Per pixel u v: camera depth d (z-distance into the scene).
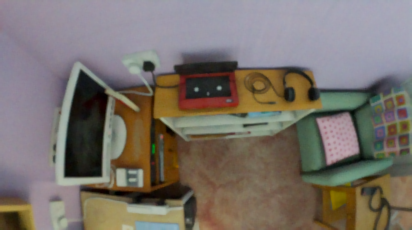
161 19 0.456
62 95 0.653
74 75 0.465
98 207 0.656
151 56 0.585
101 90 0.646
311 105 0.701
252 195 1.346
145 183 0.706
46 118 0.538
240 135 1.425
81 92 0.510
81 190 0.715
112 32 0.465
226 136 1.425
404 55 0.514
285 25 0.500
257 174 1.396
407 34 0.367
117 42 0.519
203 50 0.634
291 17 0.461
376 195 0.729
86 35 0.441
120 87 0.856
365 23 0.411
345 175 0.806
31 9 0.229
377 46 0.518
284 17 0.464
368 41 0.503
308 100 0.708
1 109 0.271
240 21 0.491
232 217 1.294
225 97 0.666
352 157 1.000
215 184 1.379
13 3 0.158
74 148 0.458
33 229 0.259
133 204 0.617
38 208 0.389
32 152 0.432
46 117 0.539
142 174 0.709
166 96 0.720
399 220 1.087
